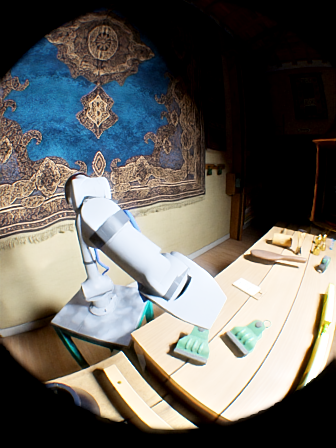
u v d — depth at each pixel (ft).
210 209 8.143
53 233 3.574
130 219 0.919
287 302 1.438
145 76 4.449
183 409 1.062
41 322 3.503
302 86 9.383
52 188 3.407
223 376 0.829
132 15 3.365
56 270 3.859
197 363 0.962
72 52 2.842
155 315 4.556
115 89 3.957
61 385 0.592
